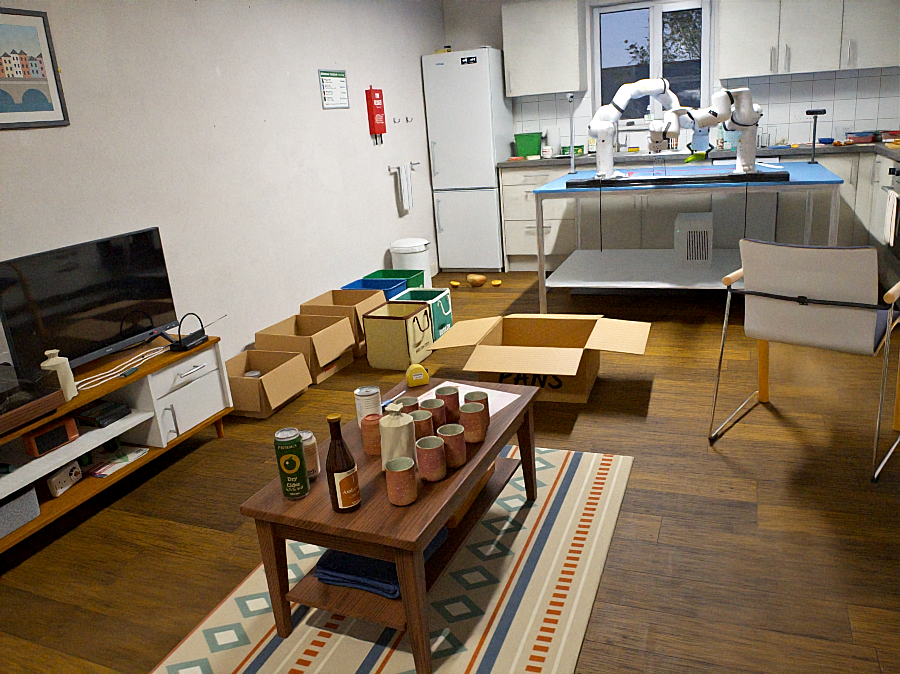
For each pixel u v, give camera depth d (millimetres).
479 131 5439
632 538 2079
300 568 2060
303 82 4033
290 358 3481
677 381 3227
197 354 2836
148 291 2792
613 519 2173
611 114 3859
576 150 5582
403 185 5150
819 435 2601
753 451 2527
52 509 2258
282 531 1669
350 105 4529
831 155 4617
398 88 5145
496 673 1606
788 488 2267
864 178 4585
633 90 3851
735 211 4948
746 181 3593
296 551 2143
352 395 3385
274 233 3852
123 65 2843
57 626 1880
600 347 2992
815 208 4756
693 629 1692
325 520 1563
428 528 1516
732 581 1851
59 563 2176
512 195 5544
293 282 4040
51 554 2229
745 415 2821
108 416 2521
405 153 5302
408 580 1528
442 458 1676
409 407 1917
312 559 2099
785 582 1826
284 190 3917
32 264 2328
